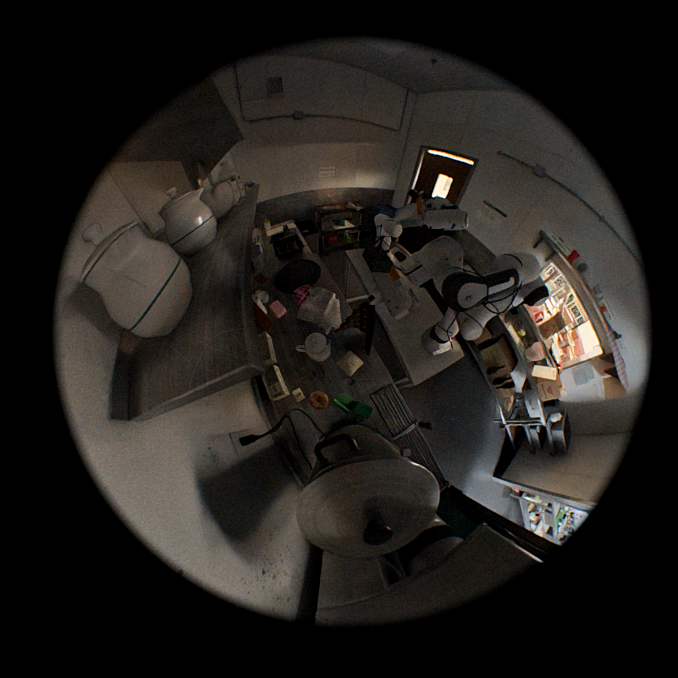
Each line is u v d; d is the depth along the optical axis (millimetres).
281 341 729
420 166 1219
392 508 106
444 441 1234
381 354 1688
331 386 655
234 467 190
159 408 59
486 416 1345
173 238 109
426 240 2113
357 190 1780
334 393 642
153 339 87
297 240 1203
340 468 149
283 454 413
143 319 52
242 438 274
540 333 760
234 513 86
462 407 1425
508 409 1155
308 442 526
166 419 99
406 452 198
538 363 816
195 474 87
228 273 142
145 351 77
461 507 231
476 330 446
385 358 1670
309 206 1762
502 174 444
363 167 1389
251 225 238
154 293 58
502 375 1214
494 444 1124
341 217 2201
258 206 1352
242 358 100
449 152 706
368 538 63
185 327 104
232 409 330
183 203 84
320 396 605
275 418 535
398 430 575
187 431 133
